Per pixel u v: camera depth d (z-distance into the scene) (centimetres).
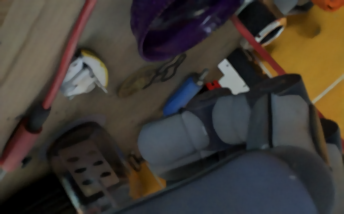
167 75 78.3
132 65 66.4
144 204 7.1
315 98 93.2
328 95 91.4
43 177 83.1
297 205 7.0
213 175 7.4
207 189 7.1
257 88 11.6
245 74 87.4
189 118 12.5
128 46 60.7
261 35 67.4
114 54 60.2
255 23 68.2
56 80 54.1
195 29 59.1
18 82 51.5
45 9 43.6
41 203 79.5
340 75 89.2
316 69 91.9
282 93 10.7
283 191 7.0
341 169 11.4
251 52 99.8
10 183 75.6
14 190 79.5
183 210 6.8
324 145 9.0
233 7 57.6
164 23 58.1
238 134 11.8
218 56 86.2
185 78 85.2
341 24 87.2
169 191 7.3
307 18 91.0
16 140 59.9
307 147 8.4
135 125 90.5
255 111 10.4
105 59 59.8
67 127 70.4
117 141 92.0
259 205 6.9
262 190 7.0
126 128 88.6
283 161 7.4
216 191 7.0
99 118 75.4
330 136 12.1
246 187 7.0
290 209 6.9
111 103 73.6
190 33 59.1
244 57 87.3
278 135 8.8
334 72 89.8
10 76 49.5
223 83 89.6
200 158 14.2
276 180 7.1
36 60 50.0
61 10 45.3
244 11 68.9
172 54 57.9
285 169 7.3
